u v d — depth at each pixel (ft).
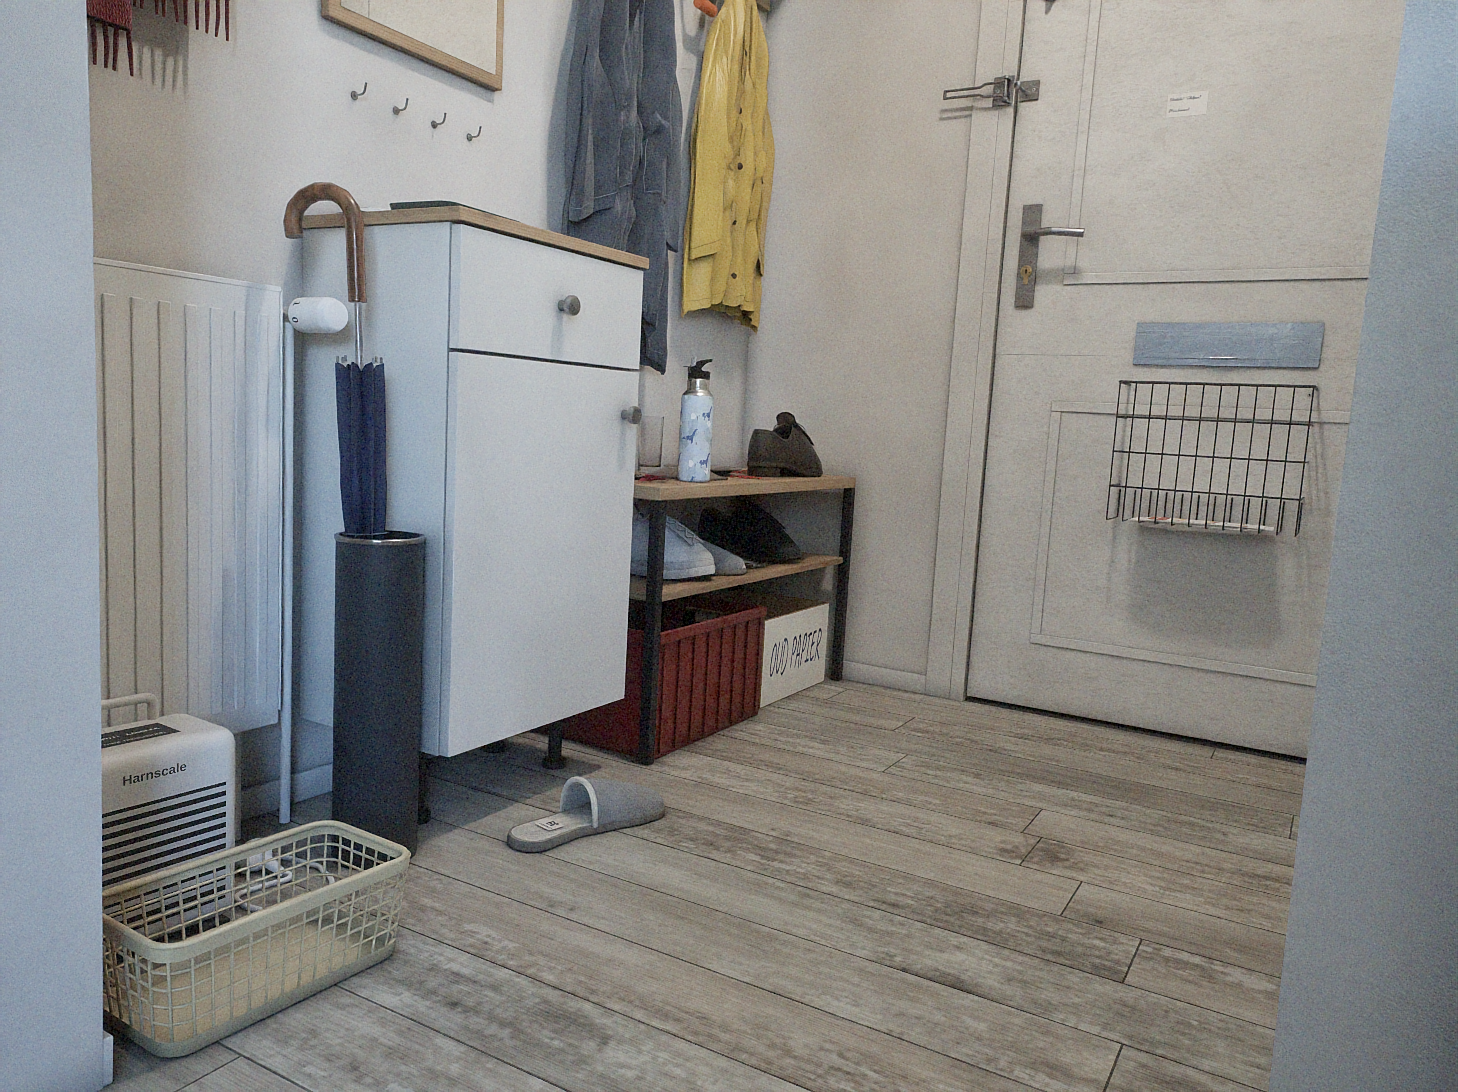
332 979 3.724
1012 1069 3.476
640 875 4.758
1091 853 5.310
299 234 4.567
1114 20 7.282
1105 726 7.652
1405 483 1.135
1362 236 6.660
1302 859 1.211
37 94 2.713
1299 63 6.762
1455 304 1.102
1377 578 1.154
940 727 7.392
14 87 2.668
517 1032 3.522
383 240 4.833
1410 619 1.142
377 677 4.568
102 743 3.813
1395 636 1.150
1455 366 1.106
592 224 6.556
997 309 7.813
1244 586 7.136
